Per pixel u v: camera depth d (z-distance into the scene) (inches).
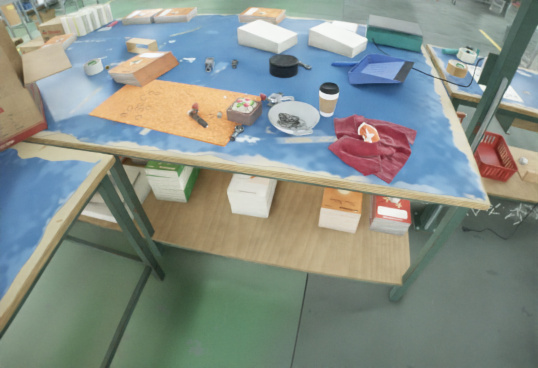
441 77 51.37
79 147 36.01
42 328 45.10
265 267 56.67
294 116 37.91
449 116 40.33
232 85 44.68
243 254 50.71
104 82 47.11
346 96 42.80
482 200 29.26
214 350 45.63
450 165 33.00
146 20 69.45
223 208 57.50
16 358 40.92
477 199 29.36
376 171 31.32
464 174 31.99
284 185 61.77
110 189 35.76
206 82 45.47
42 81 49.81
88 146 35.44
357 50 53.55
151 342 45.82
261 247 51.71
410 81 47.27
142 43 53.39
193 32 62.70
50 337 44.17
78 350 43.30
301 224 55.14
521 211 65.62
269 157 33.39
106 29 68.96
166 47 56.80
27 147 35.22
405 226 51.21
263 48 54.16
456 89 46.52
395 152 34.14
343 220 51.77
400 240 52.64
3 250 23.91
